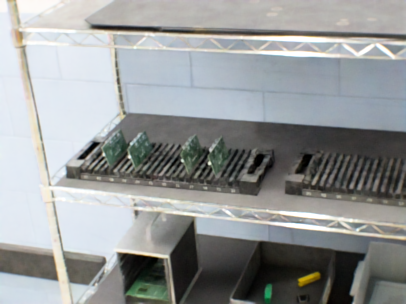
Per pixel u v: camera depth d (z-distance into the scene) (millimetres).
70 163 1813
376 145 1867
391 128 1975
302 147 1884
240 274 2080
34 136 1730
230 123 2046
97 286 2128
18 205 2511
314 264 2042
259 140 1937
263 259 2088
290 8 1565
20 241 2583
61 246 1871
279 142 1919
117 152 1847
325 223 2169
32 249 2546
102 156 1848
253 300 1953
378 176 1665
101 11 1643
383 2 1560
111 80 2177
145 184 1757
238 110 2092
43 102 2288
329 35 1412
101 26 1581
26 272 2592
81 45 1582
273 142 1921
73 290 2610
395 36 1374
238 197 1680
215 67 2054
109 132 2045
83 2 1771
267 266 2085
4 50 2247
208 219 2293
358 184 1640
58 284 2620
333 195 1640
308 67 1970
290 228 2214
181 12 1593
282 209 1621
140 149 1823
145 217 2019
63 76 2223
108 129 2115
